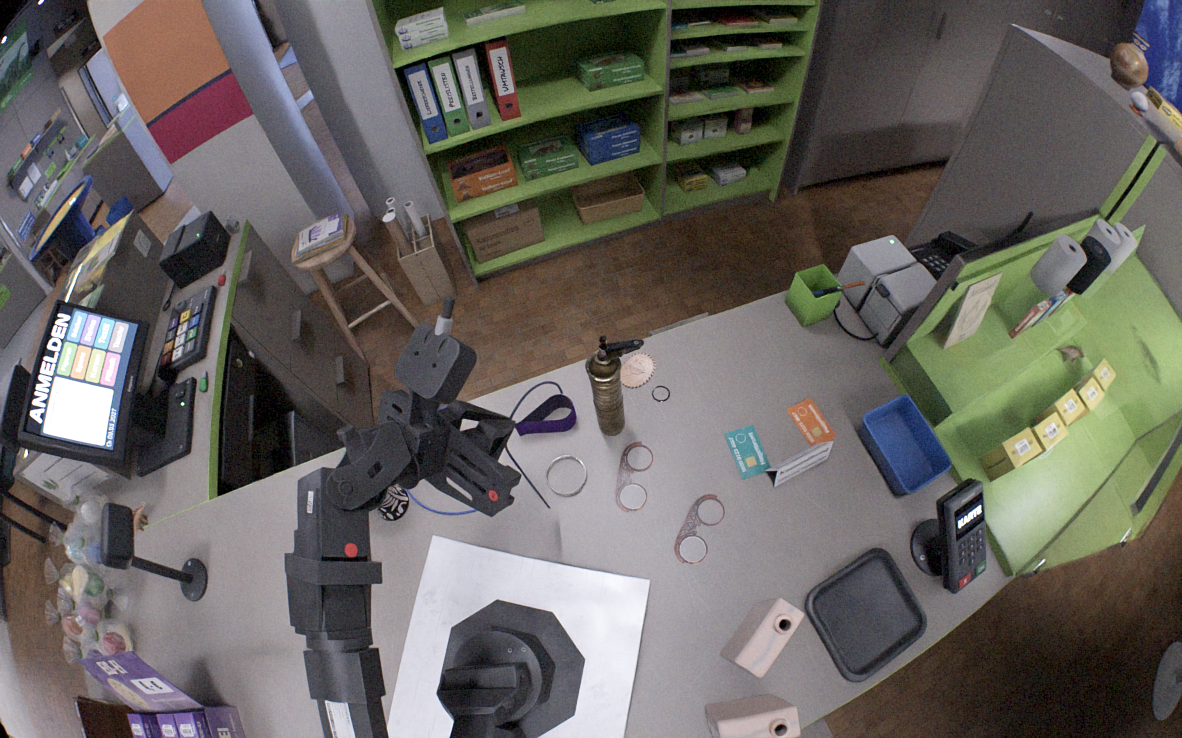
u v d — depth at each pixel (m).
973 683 1.267
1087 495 0.662
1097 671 1.166
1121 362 0.720
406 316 1.952
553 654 0.594
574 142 2.049
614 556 0.683
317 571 0.234
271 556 0.665
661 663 0.604
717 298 2.136
